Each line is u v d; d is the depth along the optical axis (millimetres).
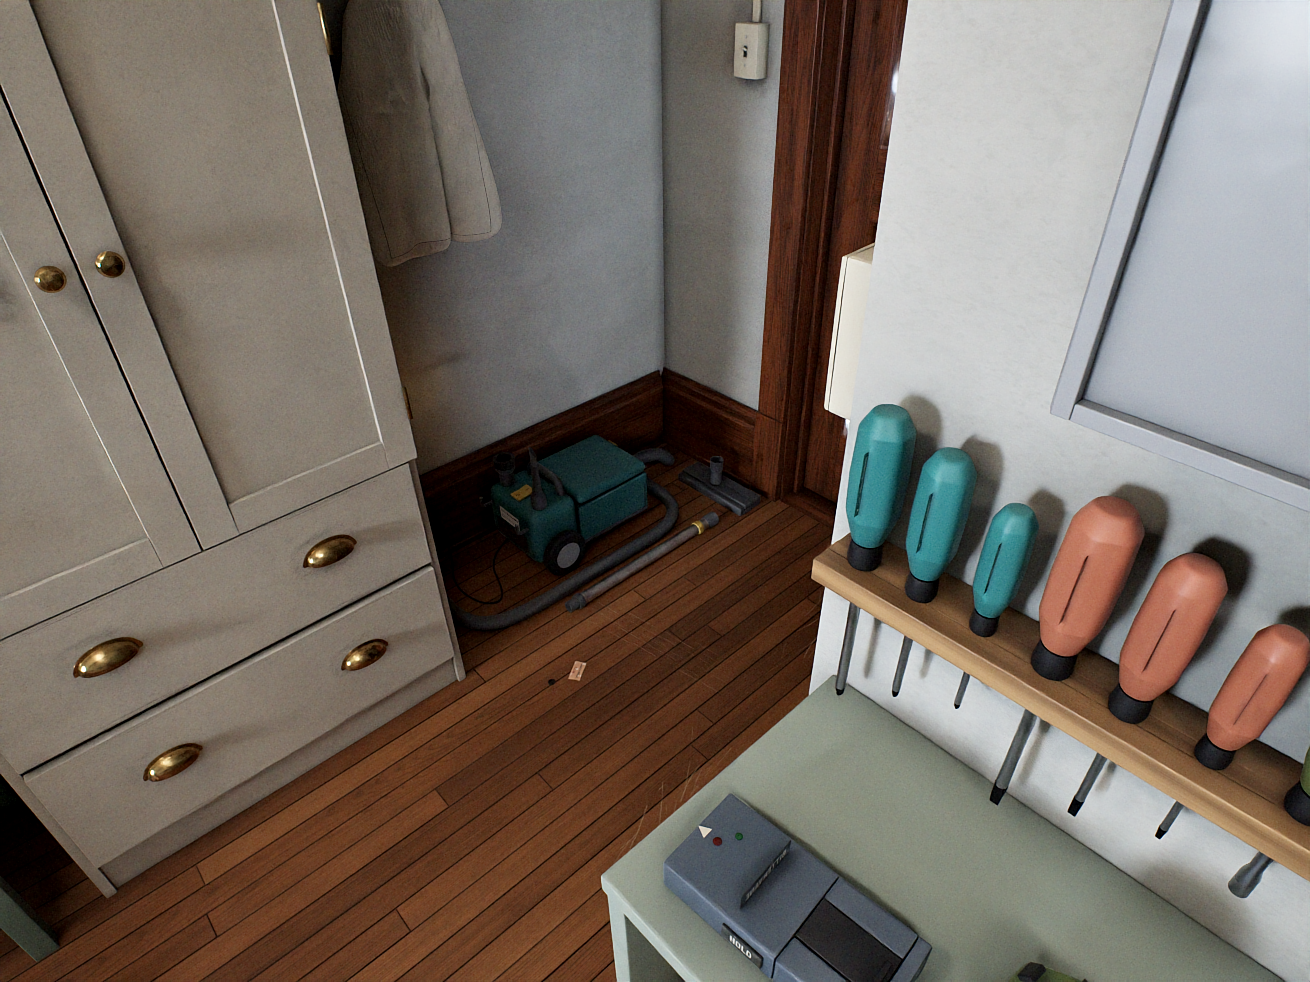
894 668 589
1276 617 371
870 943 445
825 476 2379
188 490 1215
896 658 583
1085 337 284
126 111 966
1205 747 387
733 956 467
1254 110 226
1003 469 451
